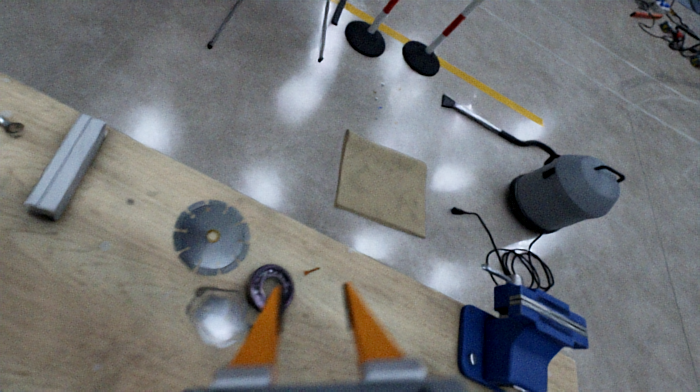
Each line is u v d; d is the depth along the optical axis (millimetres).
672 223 2783
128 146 671
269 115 1935
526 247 2163
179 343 566
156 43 1887
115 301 561
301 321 643
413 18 2783
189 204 664
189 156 1684
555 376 772
